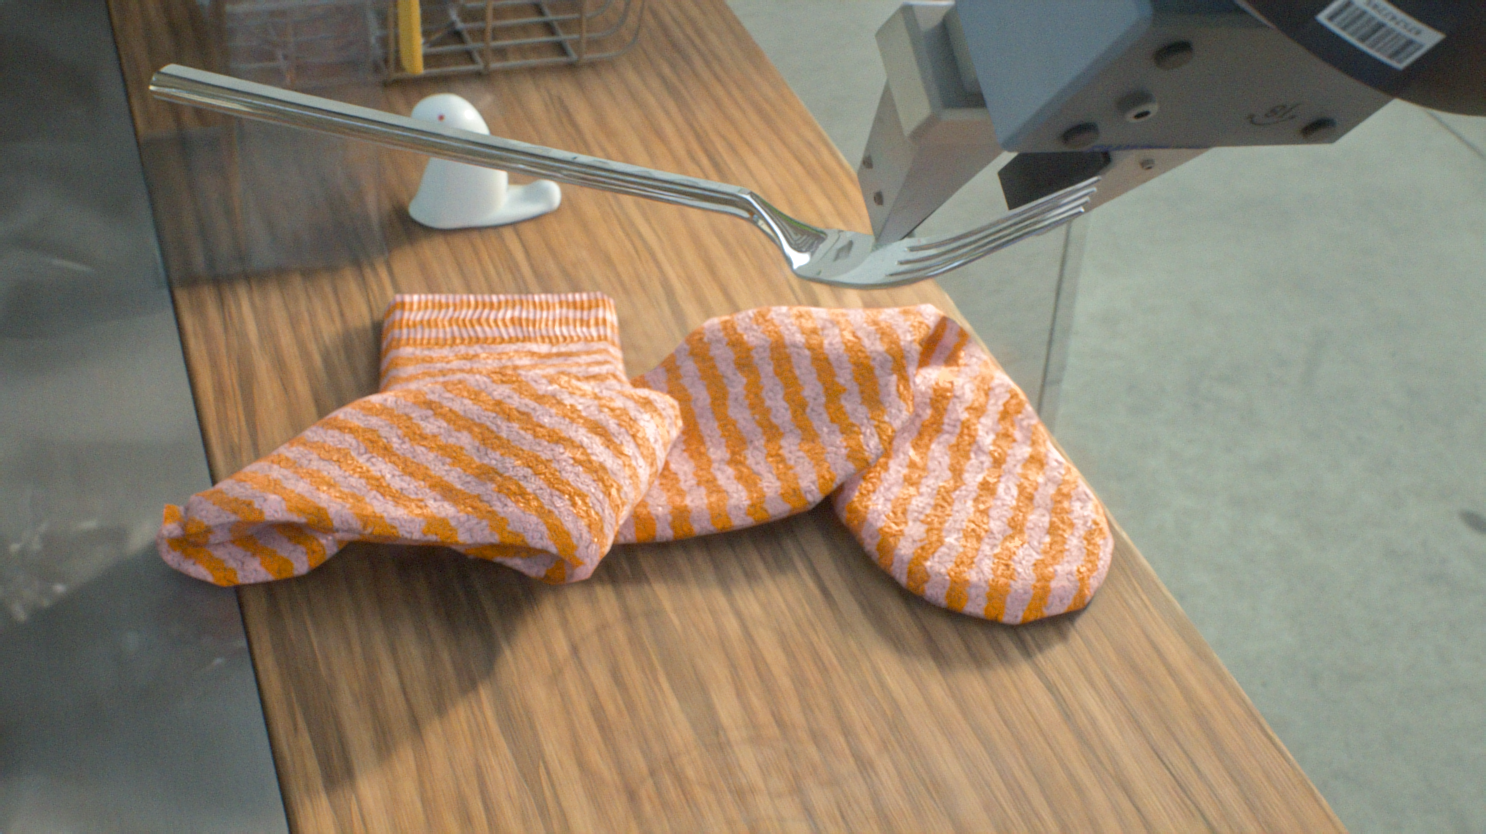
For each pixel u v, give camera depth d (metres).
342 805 0.569
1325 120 0.379
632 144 0.875
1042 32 0.346
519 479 0.634
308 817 0.565
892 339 0.710
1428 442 2.330
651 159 0.866
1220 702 0.621
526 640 0.626
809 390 0.700
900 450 0.697
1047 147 0.360
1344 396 2.394
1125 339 2.465
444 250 0.800
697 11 0.981
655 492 0.672
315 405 0.716
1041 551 0.658
